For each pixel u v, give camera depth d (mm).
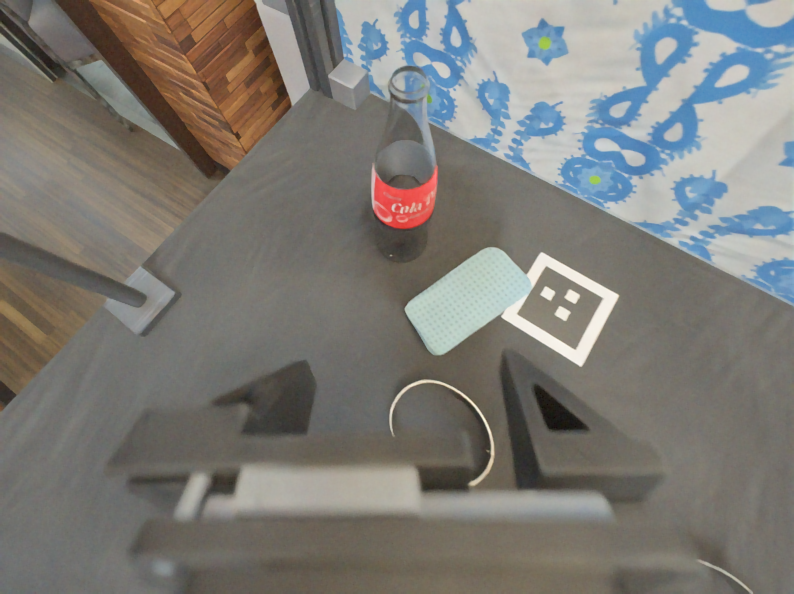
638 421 330
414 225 307
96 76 1536
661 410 332
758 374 339
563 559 57
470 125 414
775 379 337
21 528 322
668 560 55
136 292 363
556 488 96
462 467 73
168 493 91
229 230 412
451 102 403
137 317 370
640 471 88
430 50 363
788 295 352
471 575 60
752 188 290
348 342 365
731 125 263
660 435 325
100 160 1387
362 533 63
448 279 362
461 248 393
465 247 393
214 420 87
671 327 356
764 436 322
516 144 397
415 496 69
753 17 212
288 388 115
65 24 1055
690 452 320
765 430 323
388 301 377
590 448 94
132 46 851
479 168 426
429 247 395
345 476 74
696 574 57
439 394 345
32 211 1324
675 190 331
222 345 369
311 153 443
